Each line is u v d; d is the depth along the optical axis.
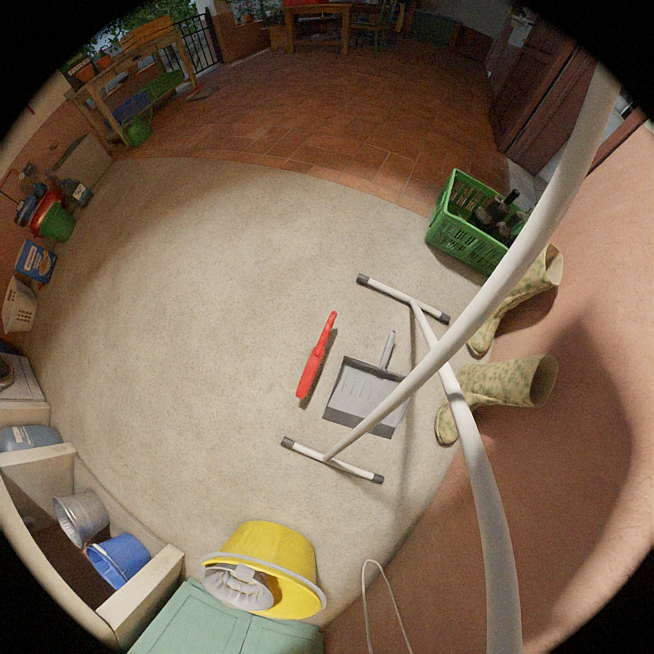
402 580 0.465
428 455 0.682
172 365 0.723
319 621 0.515
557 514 0.207
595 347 0.289
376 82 1.099
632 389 0.159
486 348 0.699
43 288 0.787
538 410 0.416
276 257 0.793
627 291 0.204
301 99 1.015
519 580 0.167
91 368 0.709
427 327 0.476
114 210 0.864
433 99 1.072
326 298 0.768
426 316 0.762
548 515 0.226
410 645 0.191
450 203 0.833
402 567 0.520
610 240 0.252
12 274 0.551
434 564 0.417
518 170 0.946
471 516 0.436
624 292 0.214
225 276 0.780
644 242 0.136
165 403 0.698
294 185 0.855
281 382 0.721
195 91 1.095
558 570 0.110
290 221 0.820
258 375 0.723
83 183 0.811
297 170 0.872
